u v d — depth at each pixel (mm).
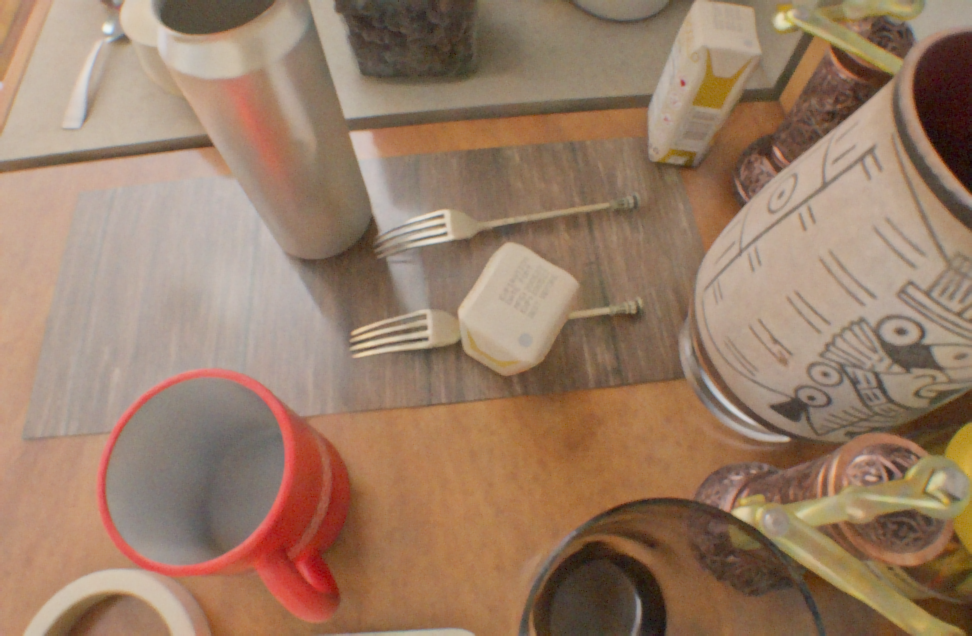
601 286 348
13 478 302
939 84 194
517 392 321
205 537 273
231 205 376
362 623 273
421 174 384
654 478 301
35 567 283
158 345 334
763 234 225
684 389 322
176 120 411
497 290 231
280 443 307
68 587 262
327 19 455
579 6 455
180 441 259
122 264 358
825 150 202
